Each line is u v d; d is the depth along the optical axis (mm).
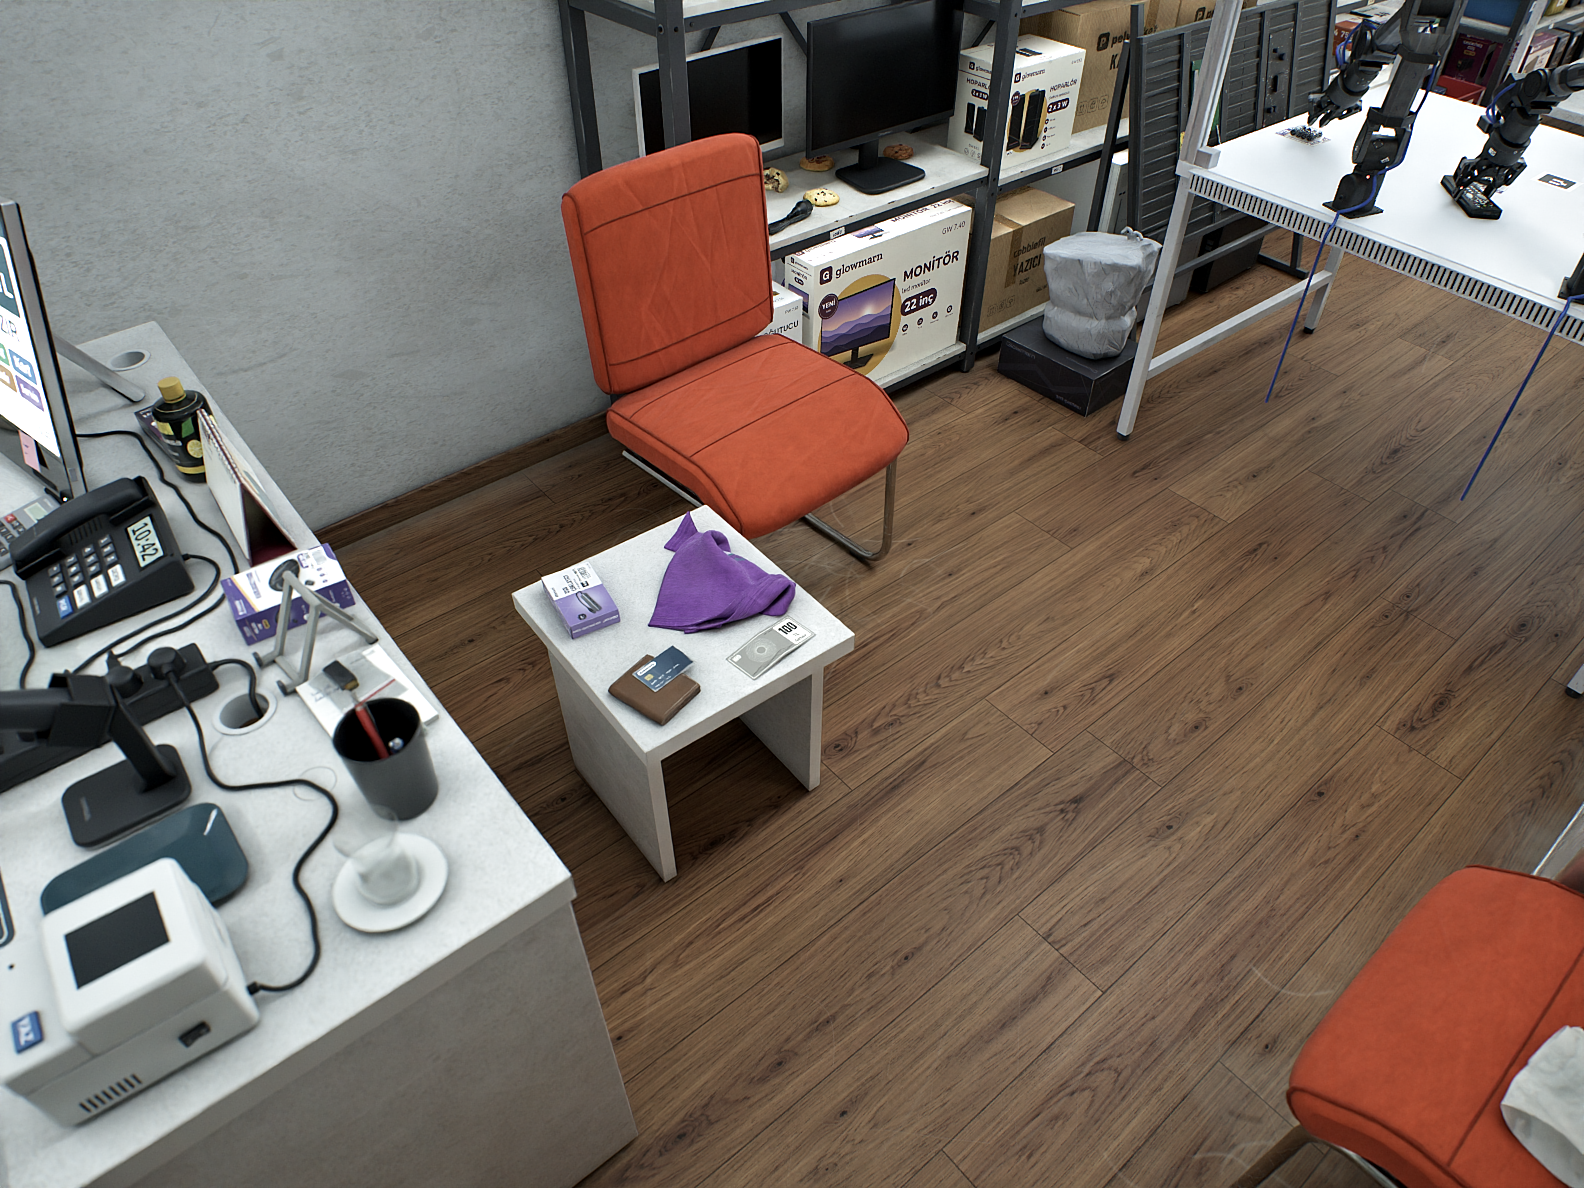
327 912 985
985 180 2697
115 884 862
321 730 1149
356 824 1059
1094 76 2901
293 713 1167
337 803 1078
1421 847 1899
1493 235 2065
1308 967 1728
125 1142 828
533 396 2658
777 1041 1639
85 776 1100
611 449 2817
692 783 2008
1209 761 2048
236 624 1271
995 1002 1687
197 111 1830
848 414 2085
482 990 1038
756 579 1751
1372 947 1753
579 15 2131
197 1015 844
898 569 2463
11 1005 801
